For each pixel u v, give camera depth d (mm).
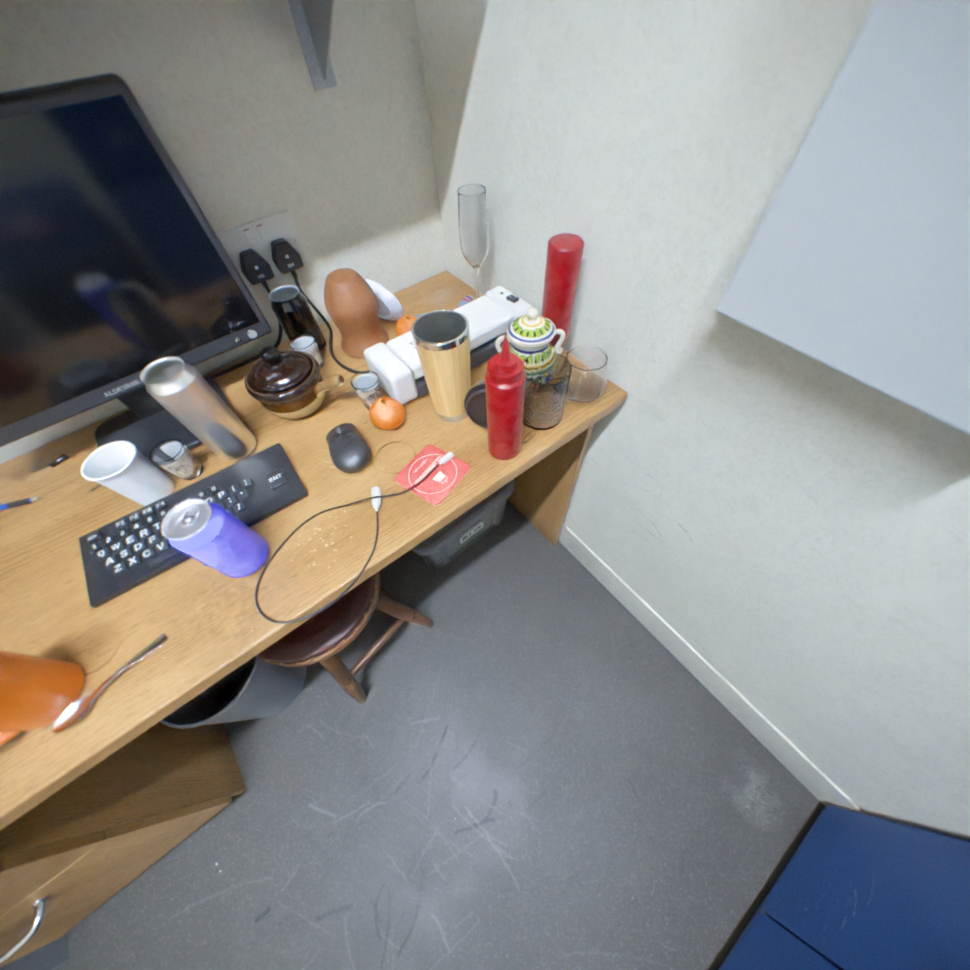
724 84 366
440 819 940
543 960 809
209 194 591
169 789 789
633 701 1060
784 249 335
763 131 363
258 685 894
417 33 615
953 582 447
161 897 885
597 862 887
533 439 624
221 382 732
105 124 413
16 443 648
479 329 677
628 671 1101
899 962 564
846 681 660
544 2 449
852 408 431
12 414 524
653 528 859
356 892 876
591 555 1185
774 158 368
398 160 718
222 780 934
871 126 261
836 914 683
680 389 598
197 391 512
